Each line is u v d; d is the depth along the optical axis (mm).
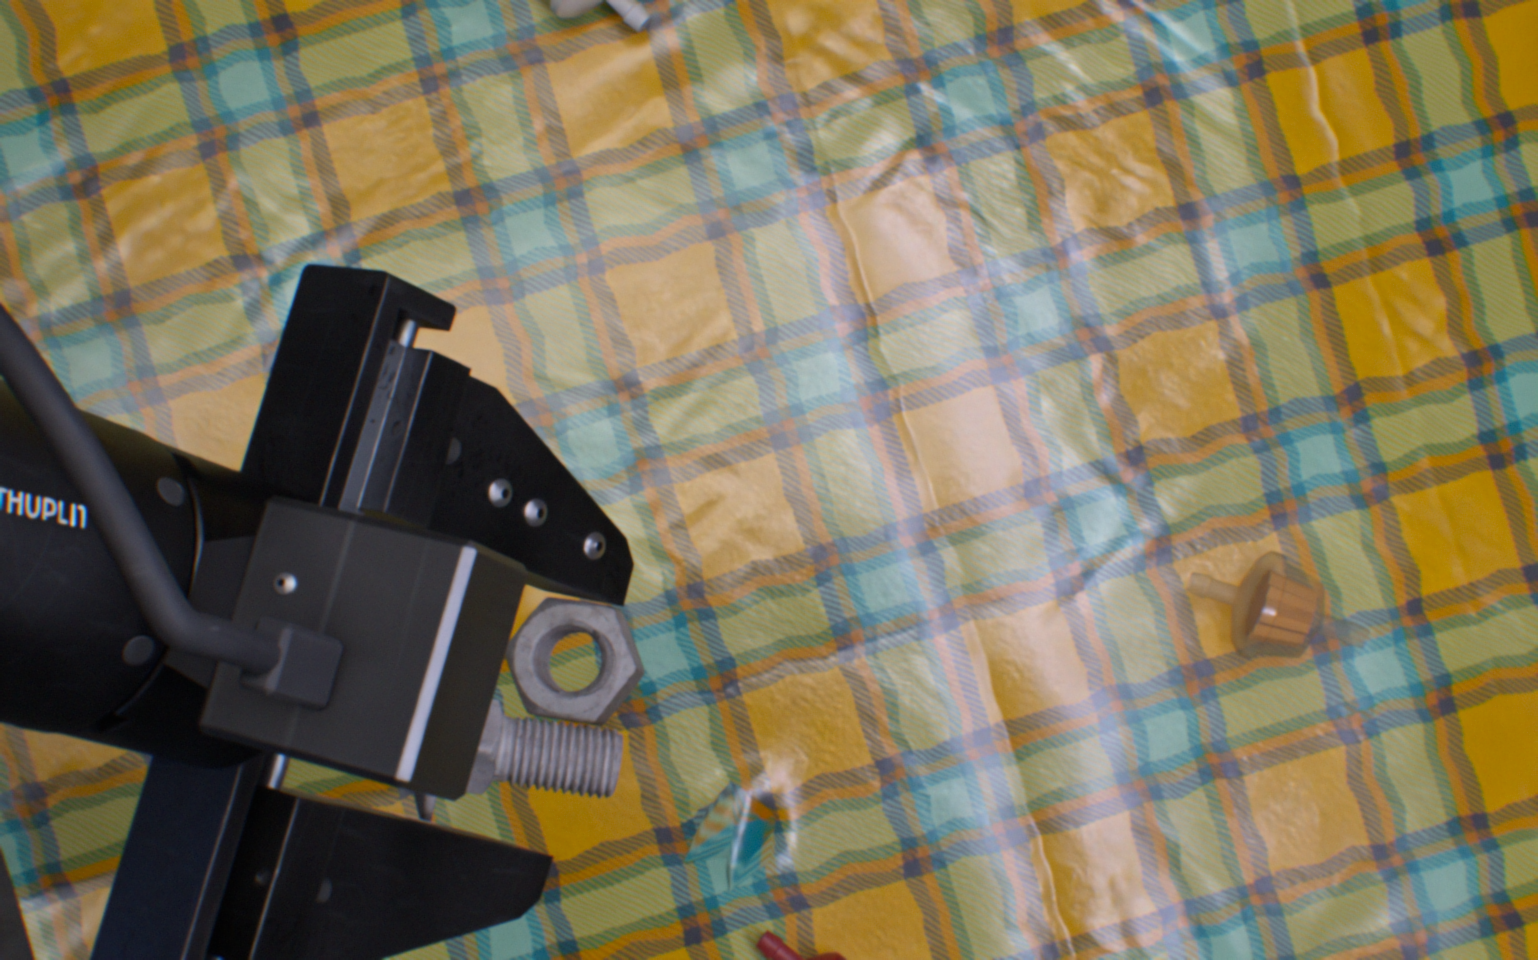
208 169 830
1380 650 825
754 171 832
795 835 819
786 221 832
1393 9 839
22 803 816
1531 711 825
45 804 816
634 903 816
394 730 390
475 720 405
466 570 394
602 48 835
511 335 829
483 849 515
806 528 824
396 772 388
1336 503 829
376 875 492
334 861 482
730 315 830
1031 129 835
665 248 831
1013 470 827
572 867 817
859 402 828
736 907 817
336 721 394
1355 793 823
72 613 407
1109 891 819
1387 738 824
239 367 827
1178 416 828
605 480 826
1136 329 831
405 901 499
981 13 837
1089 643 823
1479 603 827
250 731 399
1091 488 826
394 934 498
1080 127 835
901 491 826
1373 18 838
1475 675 825
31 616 402
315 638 388
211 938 467
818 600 823
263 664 376
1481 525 827
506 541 510
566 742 537
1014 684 822
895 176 833
